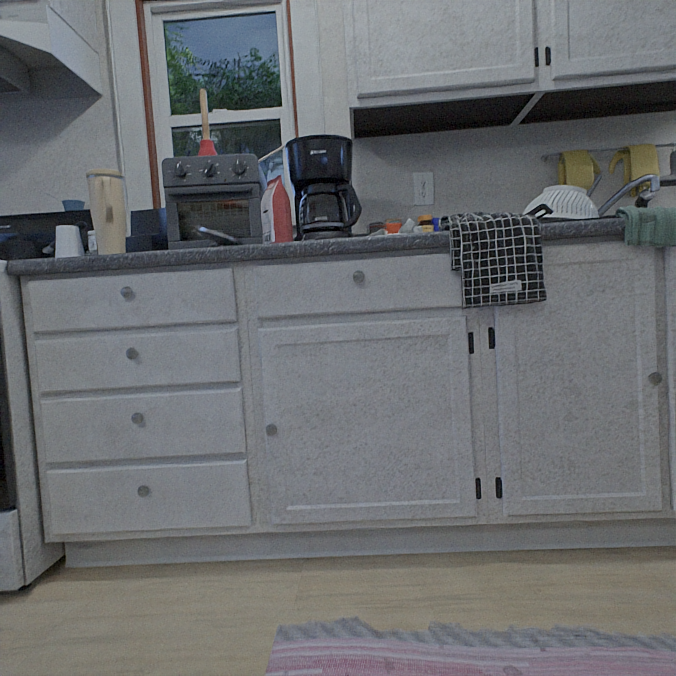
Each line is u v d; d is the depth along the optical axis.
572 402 1.321
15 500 1.339
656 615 1.123
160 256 1.322
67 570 1.496
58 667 1.076
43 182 1.970
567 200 1.461
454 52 1.564
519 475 1.334
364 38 1.570
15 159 1.970
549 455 1.332
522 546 1.448
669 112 1.842
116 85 1.910
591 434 1.324
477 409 1.349
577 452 1.328
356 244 1.295
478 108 1.737
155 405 1.371
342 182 1.509
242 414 1.367
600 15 1.538
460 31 1.560
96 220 1.454
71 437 1.388
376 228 1.675
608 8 1.535
